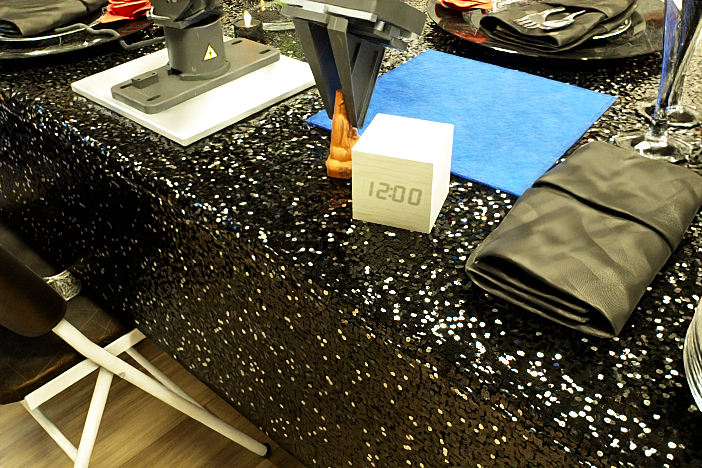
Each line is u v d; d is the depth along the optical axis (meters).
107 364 0.866
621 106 0.718
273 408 0.655
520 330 0.454
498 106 0.716
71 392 1.380
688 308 0.469
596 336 0.449
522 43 0.809
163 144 0.664
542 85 0.755
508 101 0.725
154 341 0.800
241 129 0.687
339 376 0.541
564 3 0.857
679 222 0.513
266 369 0.627
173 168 0.627
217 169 0.625
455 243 0.531
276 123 0.696
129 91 0.716
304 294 0.520
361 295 0.485
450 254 0.520
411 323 0.461
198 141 0.668
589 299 0.438
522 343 0.444
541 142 0.653
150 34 0.911
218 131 0.684
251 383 0.663
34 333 0.762
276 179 0.610
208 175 0.616
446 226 0.550
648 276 0.469
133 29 0.870
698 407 0.399
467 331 0.454
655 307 0.471
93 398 0.913
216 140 0.669
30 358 0.847
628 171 0.560
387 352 0.480
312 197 0.586
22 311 0.729
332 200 0.581
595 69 0.797
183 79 0.734
